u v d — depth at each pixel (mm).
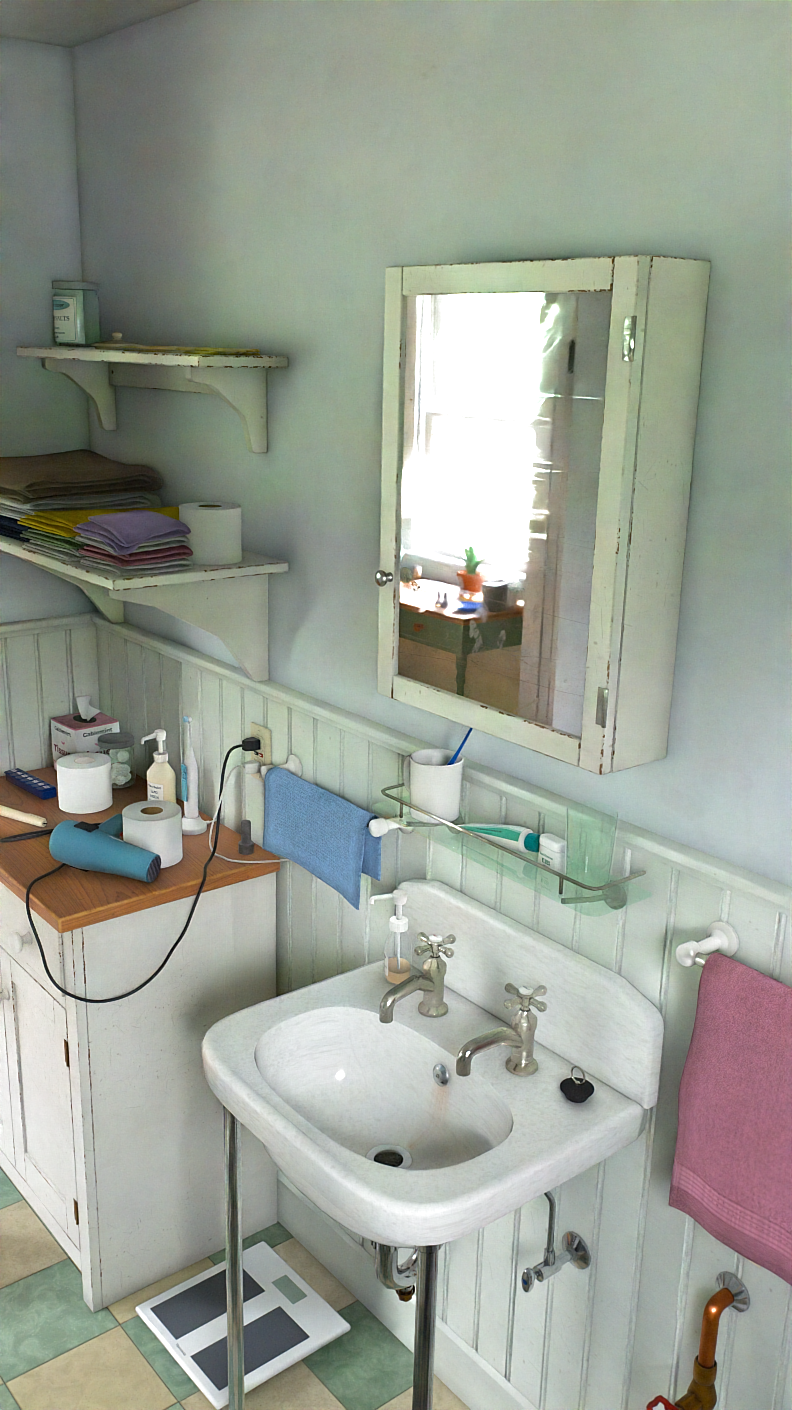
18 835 2471
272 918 2458
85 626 2898
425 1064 1887
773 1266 1503
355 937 2271
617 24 1511
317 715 2236
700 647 1566
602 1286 1893
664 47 1464
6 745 2850
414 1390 1610
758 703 1511
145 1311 2378
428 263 1842
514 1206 1577
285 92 2044
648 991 1718
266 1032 1885
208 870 2343
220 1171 2530
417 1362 1594
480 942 1934
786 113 1357
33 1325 2377
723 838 1586
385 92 1855
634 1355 1862
